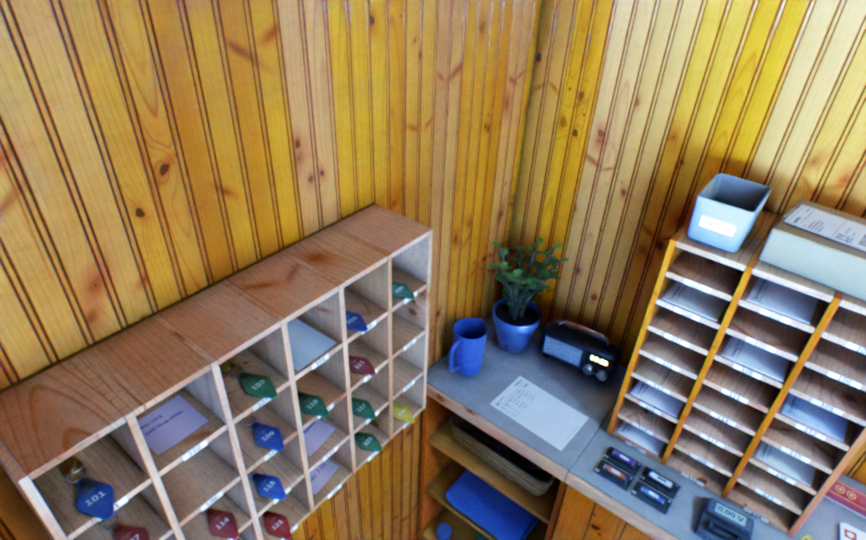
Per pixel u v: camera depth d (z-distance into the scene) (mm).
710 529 1172
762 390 1135
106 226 693
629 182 1348
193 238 799
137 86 658
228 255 861
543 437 1379
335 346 921
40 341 687
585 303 1594
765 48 1059
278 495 952
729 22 1077
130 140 676
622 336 1559
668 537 1179
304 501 1057
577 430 1401
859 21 957
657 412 1269
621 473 1282
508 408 1453
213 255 838
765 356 1106
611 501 1243
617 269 1475
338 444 1047
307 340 930
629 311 1509
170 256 783
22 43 557
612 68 1256
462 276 1514
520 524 1706
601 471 1302
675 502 1247
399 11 945
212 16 696
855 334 963
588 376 1558
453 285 1493
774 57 1056
